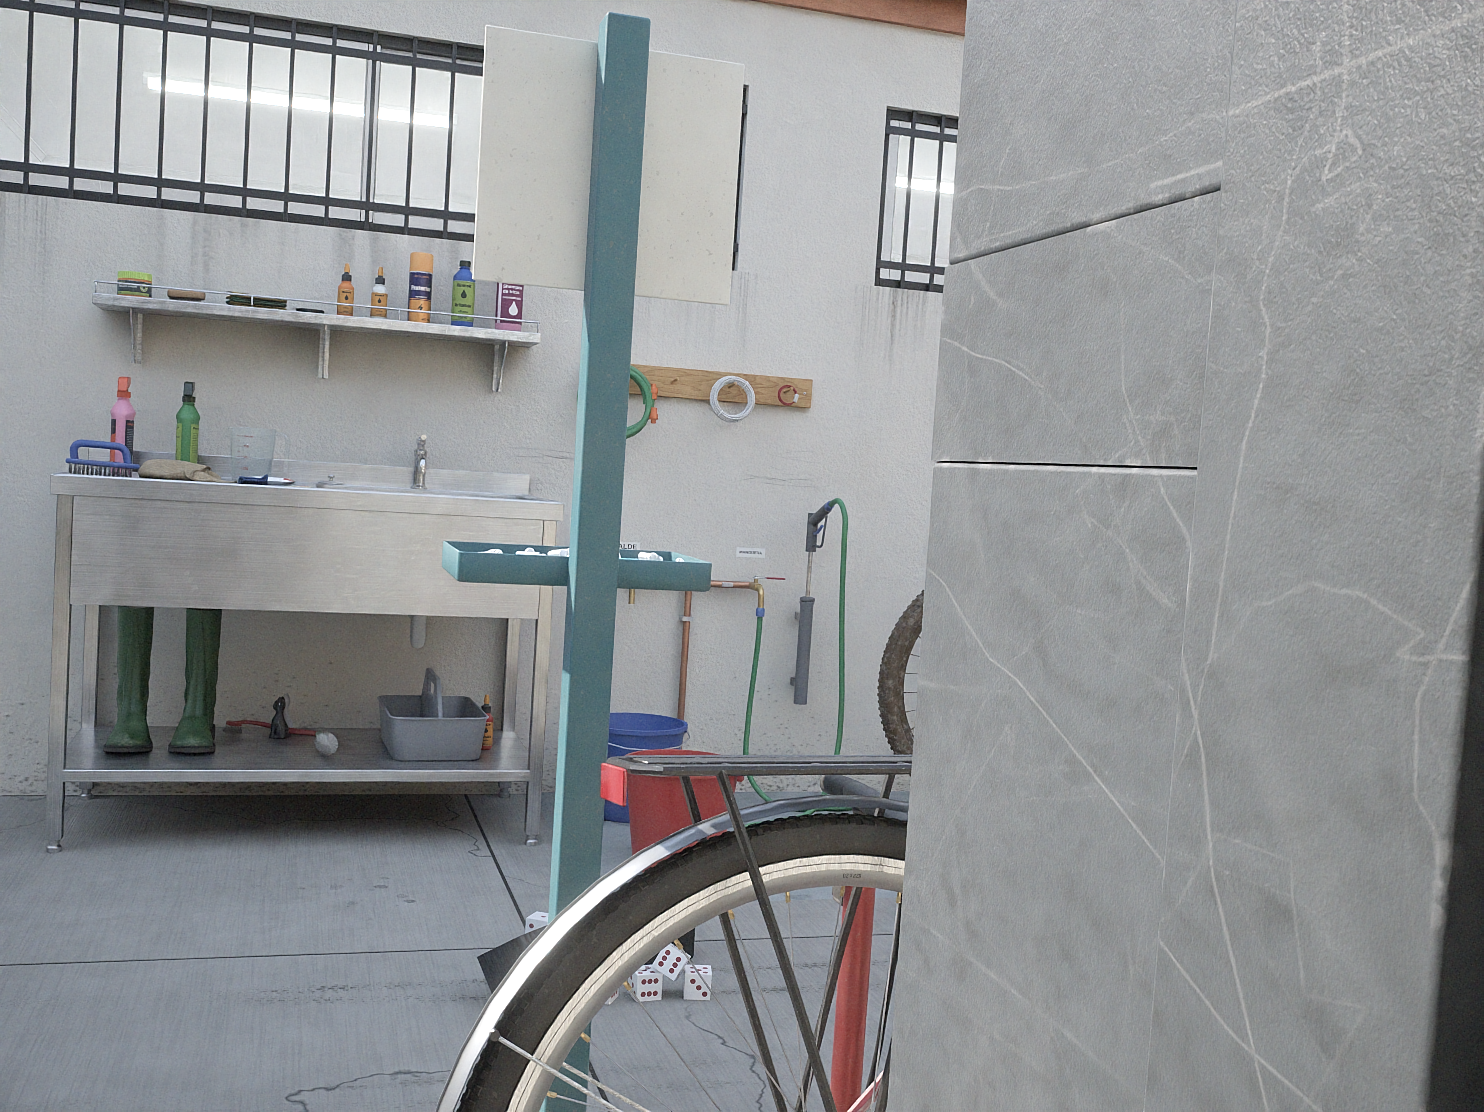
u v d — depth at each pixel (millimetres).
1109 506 153
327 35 4089
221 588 3510
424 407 4216
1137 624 147
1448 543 95
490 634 4324
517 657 4292
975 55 190
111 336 3958
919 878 195
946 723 189
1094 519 156
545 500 3843
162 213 3971
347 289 4012
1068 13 167
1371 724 101
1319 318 108
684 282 1699
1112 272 155
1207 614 119
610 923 1248
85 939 2887
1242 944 113
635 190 1623
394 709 4104
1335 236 106
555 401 4326
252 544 3523
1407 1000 96
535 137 1636
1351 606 103
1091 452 157
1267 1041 110
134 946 2865
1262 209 115
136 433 3995
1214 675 118
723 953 3051
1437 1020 94
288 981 2732
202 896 3206
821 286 4541
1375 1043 99
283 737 3976
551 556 1679
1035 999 164
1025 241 175
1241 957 113
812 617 4527
